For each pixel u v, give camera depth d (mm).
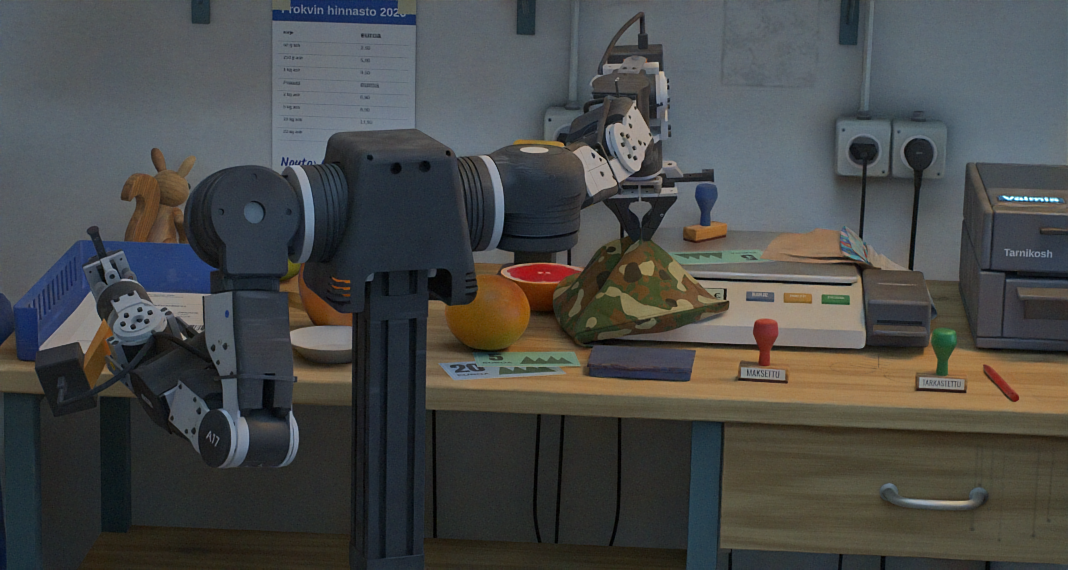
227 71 3939
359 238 2921
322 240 2923
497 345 3457
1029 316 3509
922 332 3478
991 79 3866
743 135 3908
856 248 3716
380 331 2985
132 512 4100
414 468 3035
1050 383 3406
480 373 3392
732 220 3937
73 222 4005
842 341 3506
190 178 3978
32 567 3464
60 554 4123
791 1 3861
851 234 3780
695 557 3400
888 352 3523
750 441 3357
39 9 3938
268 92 3942
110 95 3959
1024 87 3865
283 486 4075
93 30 3939
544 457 4036
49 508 4108
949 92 3874
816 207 3924
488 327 3436
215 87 3946
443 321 3619
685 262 3643
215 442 2889
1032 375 3438
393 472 3027
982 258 3500
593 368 3388
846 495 3364
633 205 3942
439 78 3920
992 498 3352
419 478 3039
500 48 3904
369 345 2987
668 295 3506
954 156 3894
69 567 4127
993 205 3515
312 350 3394
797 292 3578
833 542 3378
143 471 4084
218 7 3919
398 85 3923
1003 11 3843
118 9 3930
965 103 3876
